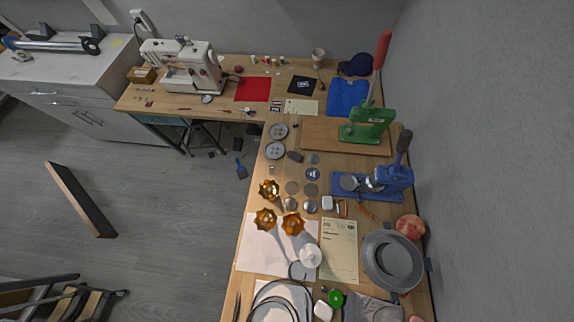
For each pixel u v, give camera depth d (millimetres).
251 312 583
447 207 585
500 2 478
